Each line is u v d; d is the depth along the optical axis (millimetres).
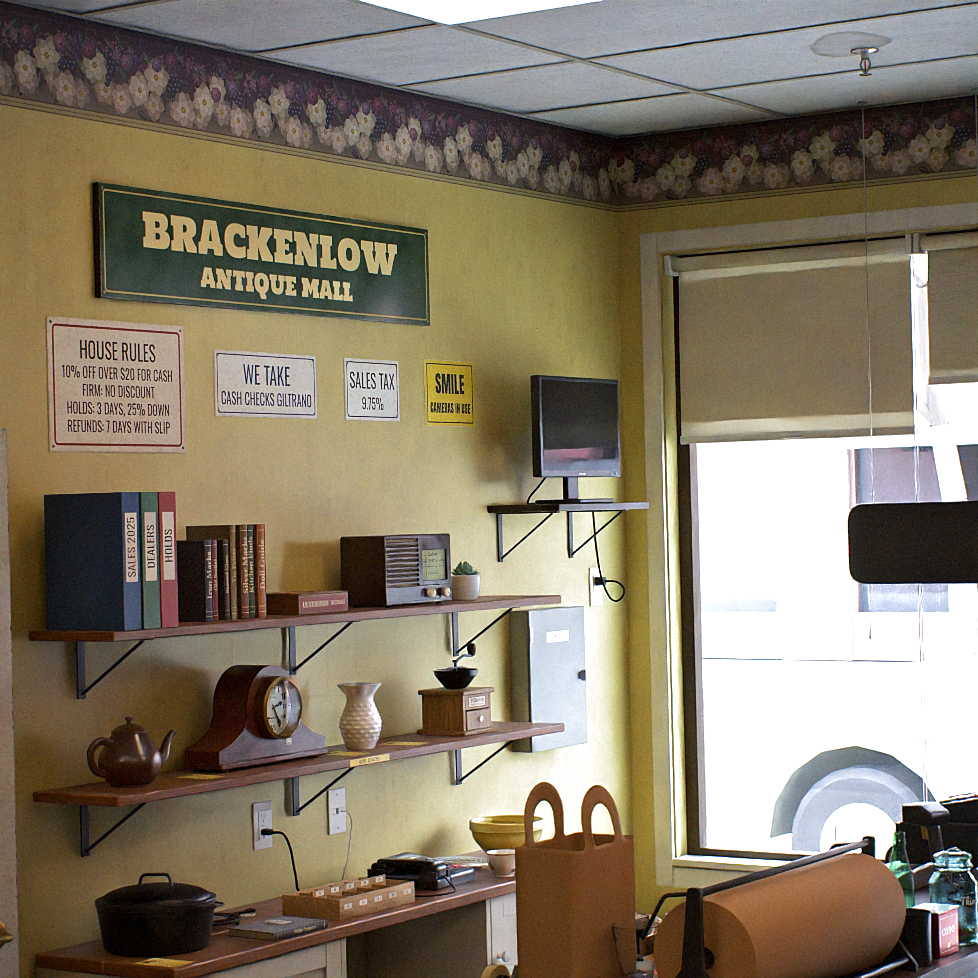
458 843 6662
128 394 5583
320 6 5451
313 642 6143
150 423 5644
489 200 6868
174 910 5192
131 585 5193
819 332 7146
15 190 5298
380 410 6403
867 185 7006
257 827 5931
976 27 5882
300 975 5442
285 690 5767
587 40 5926
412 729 6494
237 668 5740
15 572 5270
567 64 6235
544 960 4202
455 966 6113
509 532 6914
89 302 5485
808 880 4332
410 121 6551
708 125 7290
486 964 6061
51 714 5352
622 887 4299
